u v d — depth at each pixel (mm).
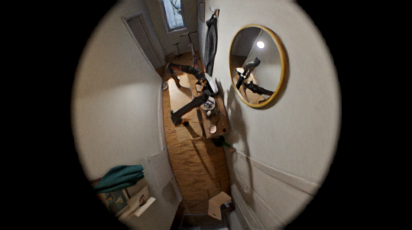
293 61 109
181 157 1531
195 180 1368
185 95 1047
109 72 290
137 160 600
